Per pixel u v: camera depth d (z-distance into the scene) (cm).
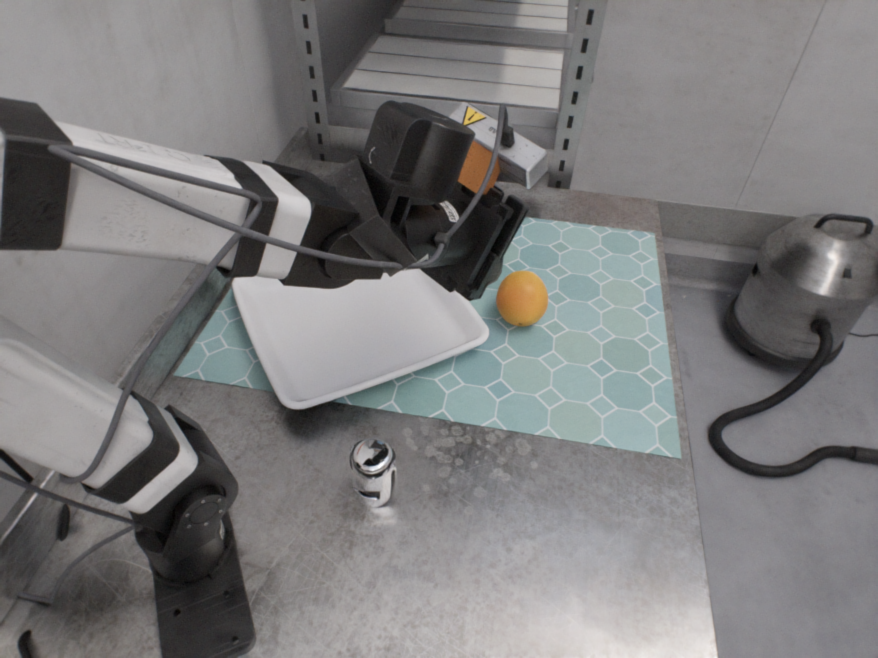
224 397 66.9
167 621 49.0
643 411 66.5
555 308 78.2
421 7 139.8
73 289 63.8
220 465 45.1
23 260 56.7
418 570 53.5
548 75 113.7
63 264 61.8
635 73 176.7
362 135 103.0
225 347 72.2
